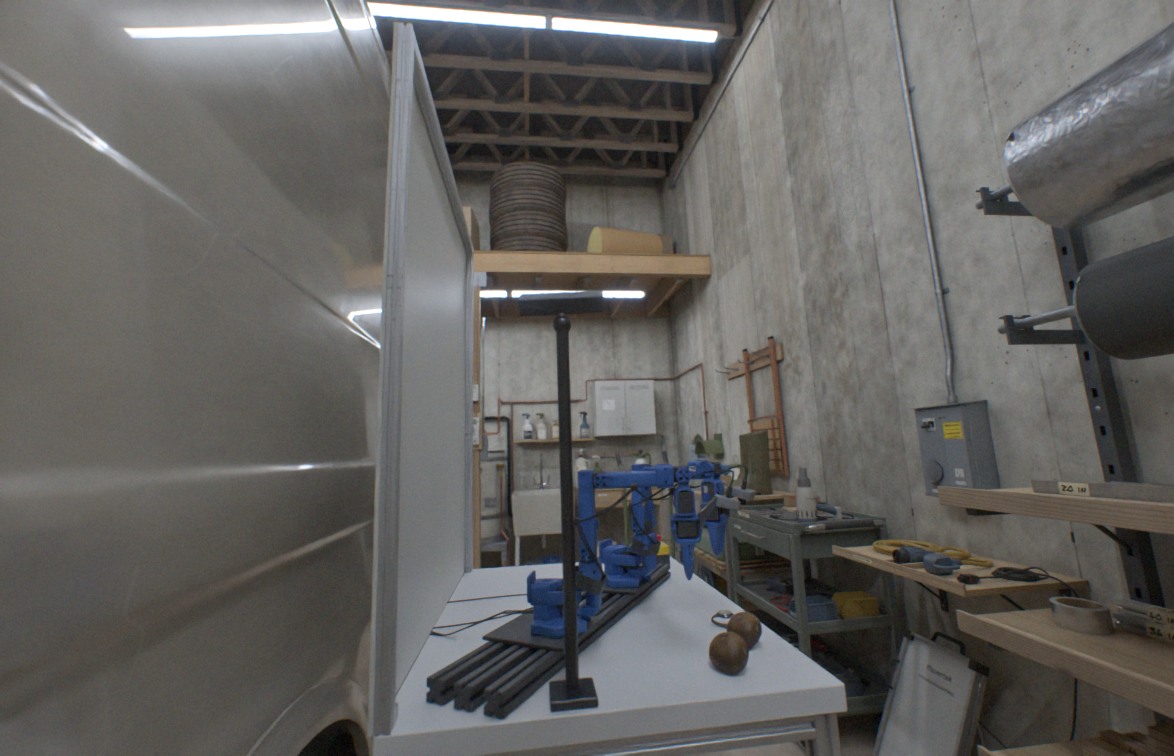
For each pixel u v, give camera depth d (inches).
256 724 22.25
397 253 26.48
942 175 72.72
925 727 66.16
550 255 158.89
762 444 115.18
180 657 17.89
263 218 25.76
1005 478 63.85
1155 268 37.33
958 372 70.62
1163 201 47.76
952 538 72.05
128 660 15.60
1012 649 42.58
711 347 167.01
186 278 18.83
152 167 17.95
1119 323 39.66
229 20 24.30
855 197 92.22
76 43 15.22
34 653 12.34
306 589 27.97
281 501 24.30
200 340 19.40
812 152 105.80
